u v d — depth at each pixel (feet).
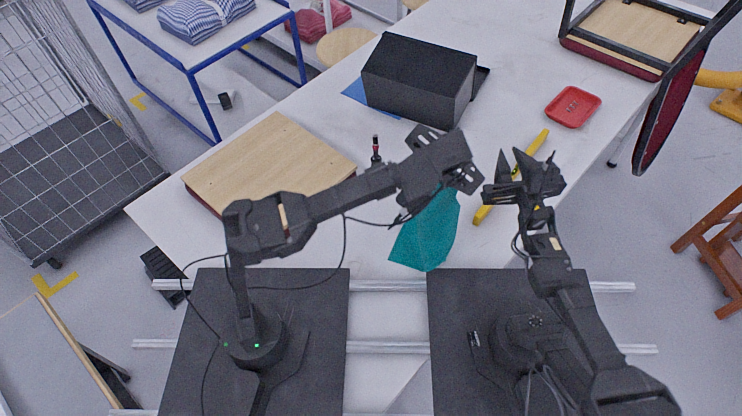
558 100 4.662
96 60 5.431
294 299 3.429
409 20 5.693
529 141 4.405
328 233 3.870
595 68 5.009
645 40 4.975
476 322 3.238
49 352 4.027
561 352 2.492
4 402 3.731
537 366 2.876
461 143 2.098
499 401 2.951
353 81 5.038
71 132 7.799
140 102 8.983
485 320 3.244
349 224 3.916
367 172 2.164
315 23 8.903
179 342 3.266
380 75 4.234
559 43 5.299
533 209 2.323
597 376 1.914
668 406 1.812
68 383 3.860
